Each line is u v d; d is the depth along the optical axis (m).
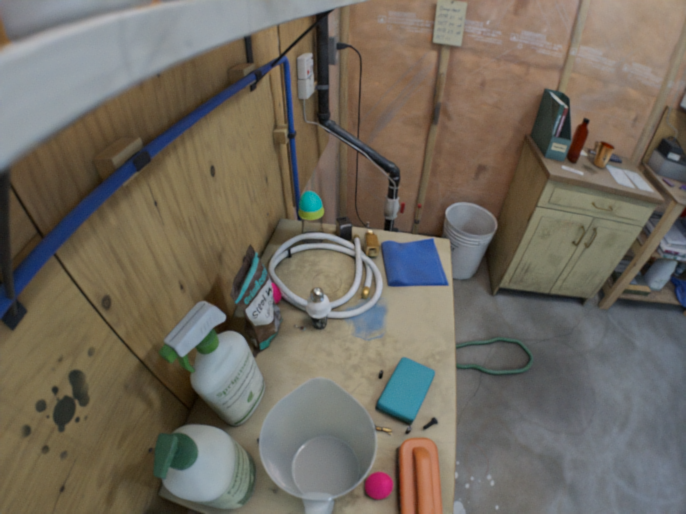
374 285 0.766
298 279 0.775
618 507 0.938
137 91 0.328
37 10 0.079
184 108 0.429
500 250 1.794
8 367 0.199
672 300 1.596
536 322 1.690
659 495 0.926
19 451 0.197
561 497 1.021
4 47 0.156
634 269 1.485
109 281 0.335
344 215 2.120
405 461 0.449
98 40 0.052
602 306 1.725
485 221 1.854
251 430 0.517
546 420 1.283
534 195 1.388
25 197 0.212
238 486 0.370
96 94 0.056
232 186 0.626
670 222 1.239
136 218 0.372
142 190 0.375
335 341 0.656
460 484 1.112
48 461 0.229
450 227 1.739
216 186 0.564
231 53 0.519
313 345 0.648
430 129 1.627
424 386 0.552
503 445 1.219
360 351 0.641
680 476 0.959
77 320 0.287
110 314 0.339
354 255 0.817
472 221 1.927
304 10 0.172
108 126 0.297
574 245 1.455
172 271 0.465
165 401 0.459
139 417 0.393
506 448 1.208
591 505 0.971
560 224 1.387
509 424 1.286
